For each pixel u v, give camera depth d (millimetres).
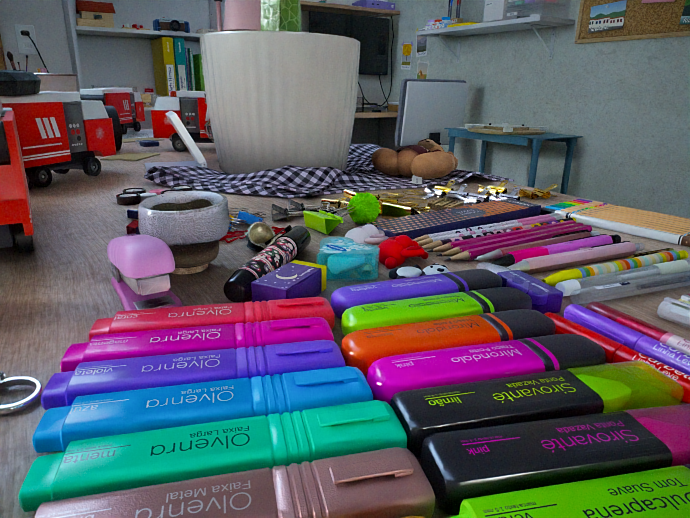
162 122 923
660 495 140
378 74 3128
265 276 288
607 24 2023
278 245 339
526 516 133
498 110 2573
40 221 456
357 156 839
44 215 477
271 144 620
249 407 178
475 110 2705
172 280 324
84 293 302
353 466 147
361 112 2709
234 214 474
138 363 203
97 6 2321
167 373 197
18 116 558
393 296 271
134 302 272
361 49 3021
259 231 394
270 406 179
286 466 152
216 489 141
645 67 1935
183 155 893
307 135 624
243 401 180
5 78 523
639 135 1993
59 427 169
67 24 2300
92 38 2447
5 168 310
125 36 2491
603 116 2106
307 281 290
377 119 3345
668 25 1837
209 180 618
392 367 199
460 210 476
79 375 194
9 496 153
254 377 195
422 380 193
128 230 421
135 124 1297
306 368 205
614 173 2104
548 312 263
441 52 2856
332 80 617
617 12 1984
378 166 701
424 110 2448
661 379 209
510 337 232
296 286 280
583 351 214
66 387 188
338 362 209
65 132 622
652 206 1992
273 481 145
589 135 2172
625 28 1968
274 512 134
